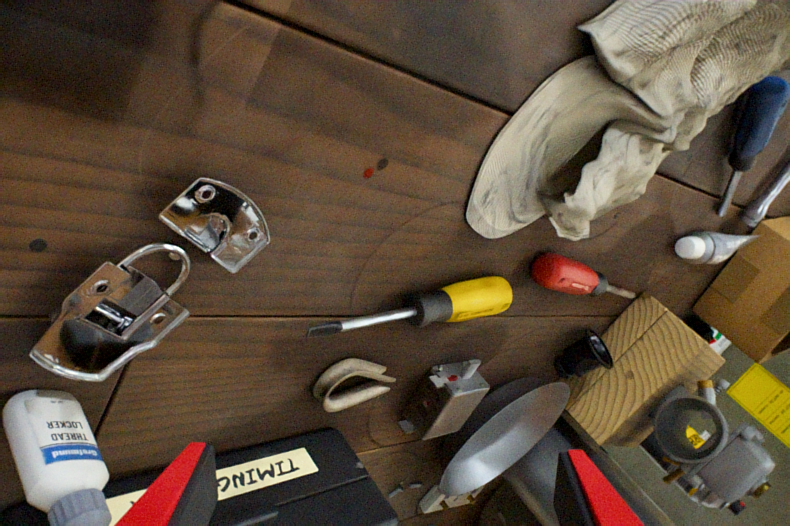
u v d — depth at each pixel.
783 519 1.129
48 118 0.219
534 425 0.661
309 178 0.303
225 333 0.341
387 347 0.444
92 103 0.222
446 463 0.571
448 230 0.394
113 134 0.235
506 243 0.443
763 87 0.473
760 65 0.386
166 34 0.223
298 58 0.258
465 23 0.294
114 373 0.314
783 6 0.355
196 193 0.260
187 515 0.133
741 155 0.531
